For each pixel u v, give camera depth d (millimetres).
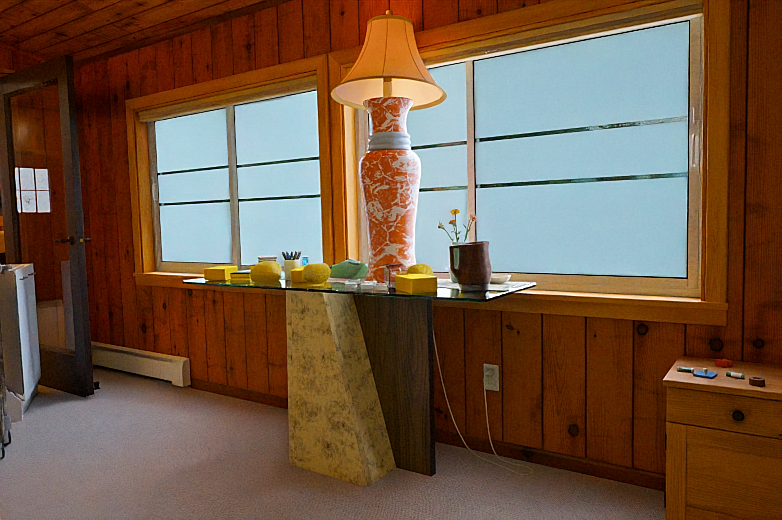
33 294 3609
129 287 4040
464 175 2711
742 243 1992
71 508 2167
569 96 2382
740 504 1747
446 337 2666
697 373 1848
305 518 2053
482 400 2588
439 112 2759
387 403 2453
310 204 3250
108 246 4147
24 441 2860
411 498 2179
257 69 3203
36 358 3582
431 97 2666
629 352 2225
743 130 1966
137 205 3903
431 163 2804
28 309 3411
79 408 3359
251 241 3534
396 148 2482
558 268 2461
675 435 1826
